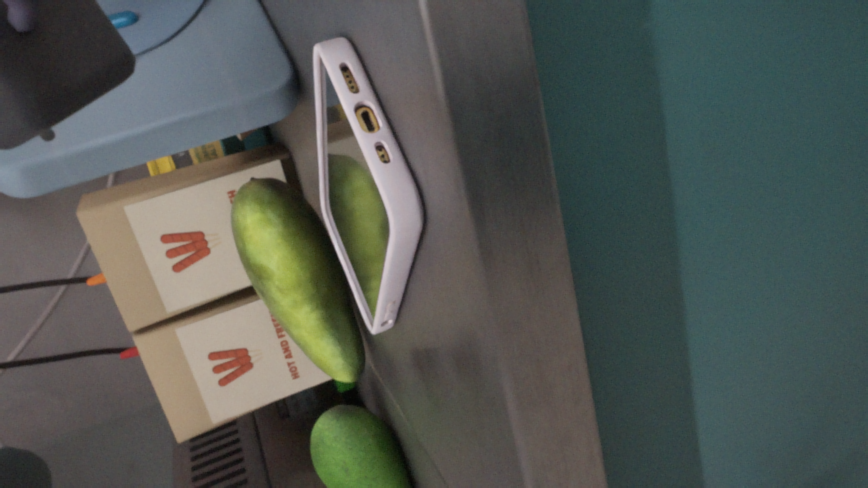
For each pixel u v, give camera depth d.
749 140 0.240
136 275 0.518
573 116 0.214
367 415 0.498
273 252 0.423
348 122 0.242
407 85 0.200
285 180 0.533
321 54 0.237
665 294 0.246
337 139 0.272
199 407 0.566
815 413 0.291
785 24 0.232
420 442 0.408
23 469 0.134
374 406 0.573
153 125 0.345
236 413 0.577
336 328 0.449
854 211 0.267
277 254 0.423
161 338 0.542
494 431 0.237
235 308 0.555
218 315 0.552
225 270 0.539
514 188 0.191
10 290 0.597
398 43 0.195
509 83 0.183
